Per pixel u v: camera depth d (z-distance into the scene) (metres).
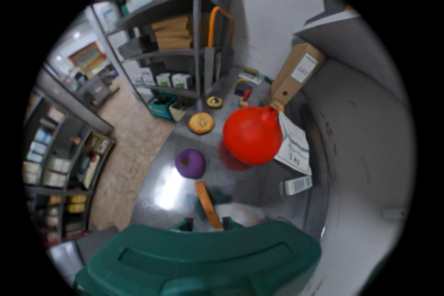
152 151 1.034
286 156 0.245
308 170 0.229
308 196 0.228
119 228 0.562
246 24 0.225
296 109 0.424
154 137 1.106
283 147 0.243
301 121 0.382
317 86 0.274
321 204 0.164
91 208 0.477
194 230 0.163
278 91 0.338
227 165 0.230
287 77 0.253
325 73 0.193
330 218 0.121
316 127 0.274
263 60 0.445
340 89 0.133
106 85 1.025
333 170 0.174
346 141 0.135
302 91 0.423
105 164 0.805
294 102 0.462
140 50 0.253
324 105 0.241
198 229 0.165
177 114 0.954
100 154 0.733
